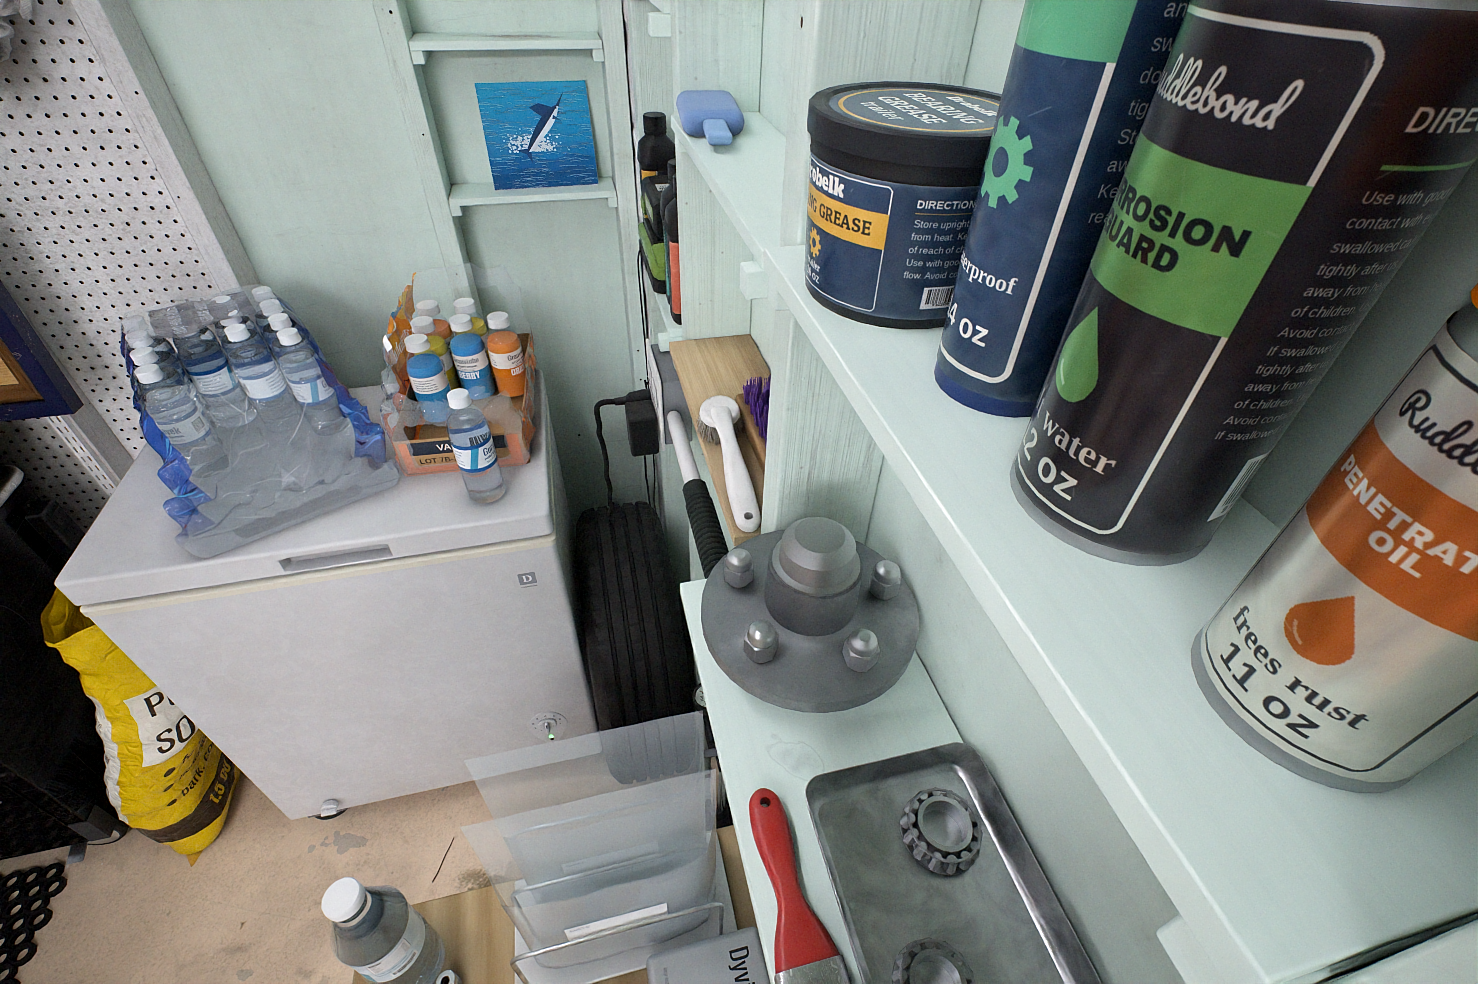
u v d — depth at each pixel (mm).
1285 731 158
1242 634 164
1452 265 173
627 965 690
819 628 459
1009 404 266
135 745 1301
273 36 1120
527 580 1214
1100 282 183
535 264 1469
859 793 436
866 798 433
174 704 1298
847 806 429
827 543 439
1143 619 195
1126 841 324
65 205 1184
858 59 342
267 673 1206
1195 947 151
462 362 1291
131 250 1252
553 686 1441
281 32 1119
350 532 1077
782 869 394
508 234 1415
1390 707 140
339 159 1255
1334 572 140
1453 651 127
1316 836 150
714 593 500
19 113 1091
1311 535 146
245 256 1311
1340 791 158
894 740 468
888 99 312
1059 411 205
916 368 296
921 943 369
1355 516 135
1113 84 193
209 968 1403
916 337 317
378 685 1301
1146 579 206
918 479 242
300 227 1312
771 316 794
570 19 1203
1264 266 150
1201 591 203
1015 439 259
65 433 1358
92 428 1406
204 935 1447
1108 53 189
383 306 1448
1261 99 136
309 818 1633
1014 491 234
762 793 428
